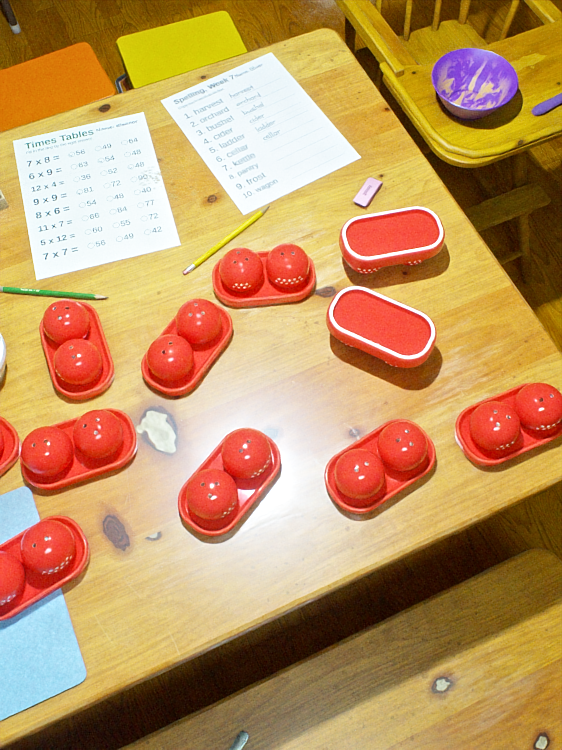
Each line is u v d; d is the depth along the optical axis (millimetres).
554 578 1137
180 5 2392
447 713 1056
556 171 2068
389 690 1070
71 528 862
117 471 910
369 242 987
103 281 1034
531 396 880
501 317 1000
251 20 2356
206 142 1145
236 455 850
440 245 979
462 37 1513
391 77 1188
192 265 1035
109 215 1084
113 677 805
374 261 967
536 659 1086
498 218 1566
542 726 1047
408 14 1461
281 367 971
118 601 841
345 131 1152
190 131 1155
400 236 991
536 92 1183
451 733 1044
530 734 1042
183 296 1021
